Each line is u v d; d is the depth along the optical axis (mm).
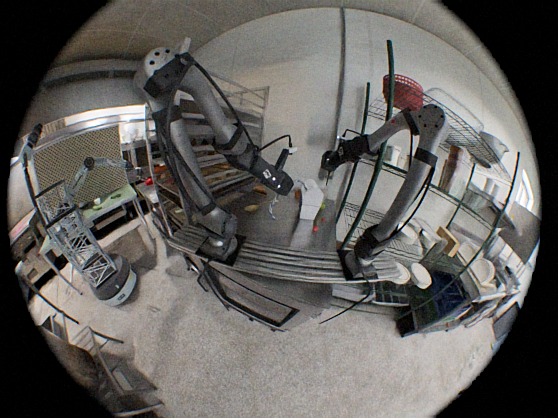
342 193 881
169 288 854
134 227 1414
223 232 288
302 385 290
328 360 460
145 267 935
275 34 418
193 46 546
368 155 294
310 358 499
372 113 538
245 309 634
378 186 730
